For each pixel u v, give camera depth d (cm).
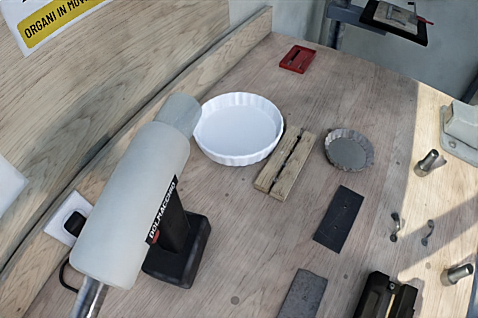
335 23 100.0
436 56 115.6
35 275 33.9
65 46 26.1
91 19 27.4
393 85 61.3
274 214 42.9
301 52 69.6
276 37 75.6
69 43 26.4
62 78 27.8
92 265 17.1
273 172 45.6
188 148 26.4
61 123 30.5
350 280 35.8
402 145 49.8
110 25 30.4
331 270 36.9
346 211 41.9
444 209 40.8
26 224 32.3
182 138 25.4
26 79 23.4
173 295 36.0
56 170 32.5
